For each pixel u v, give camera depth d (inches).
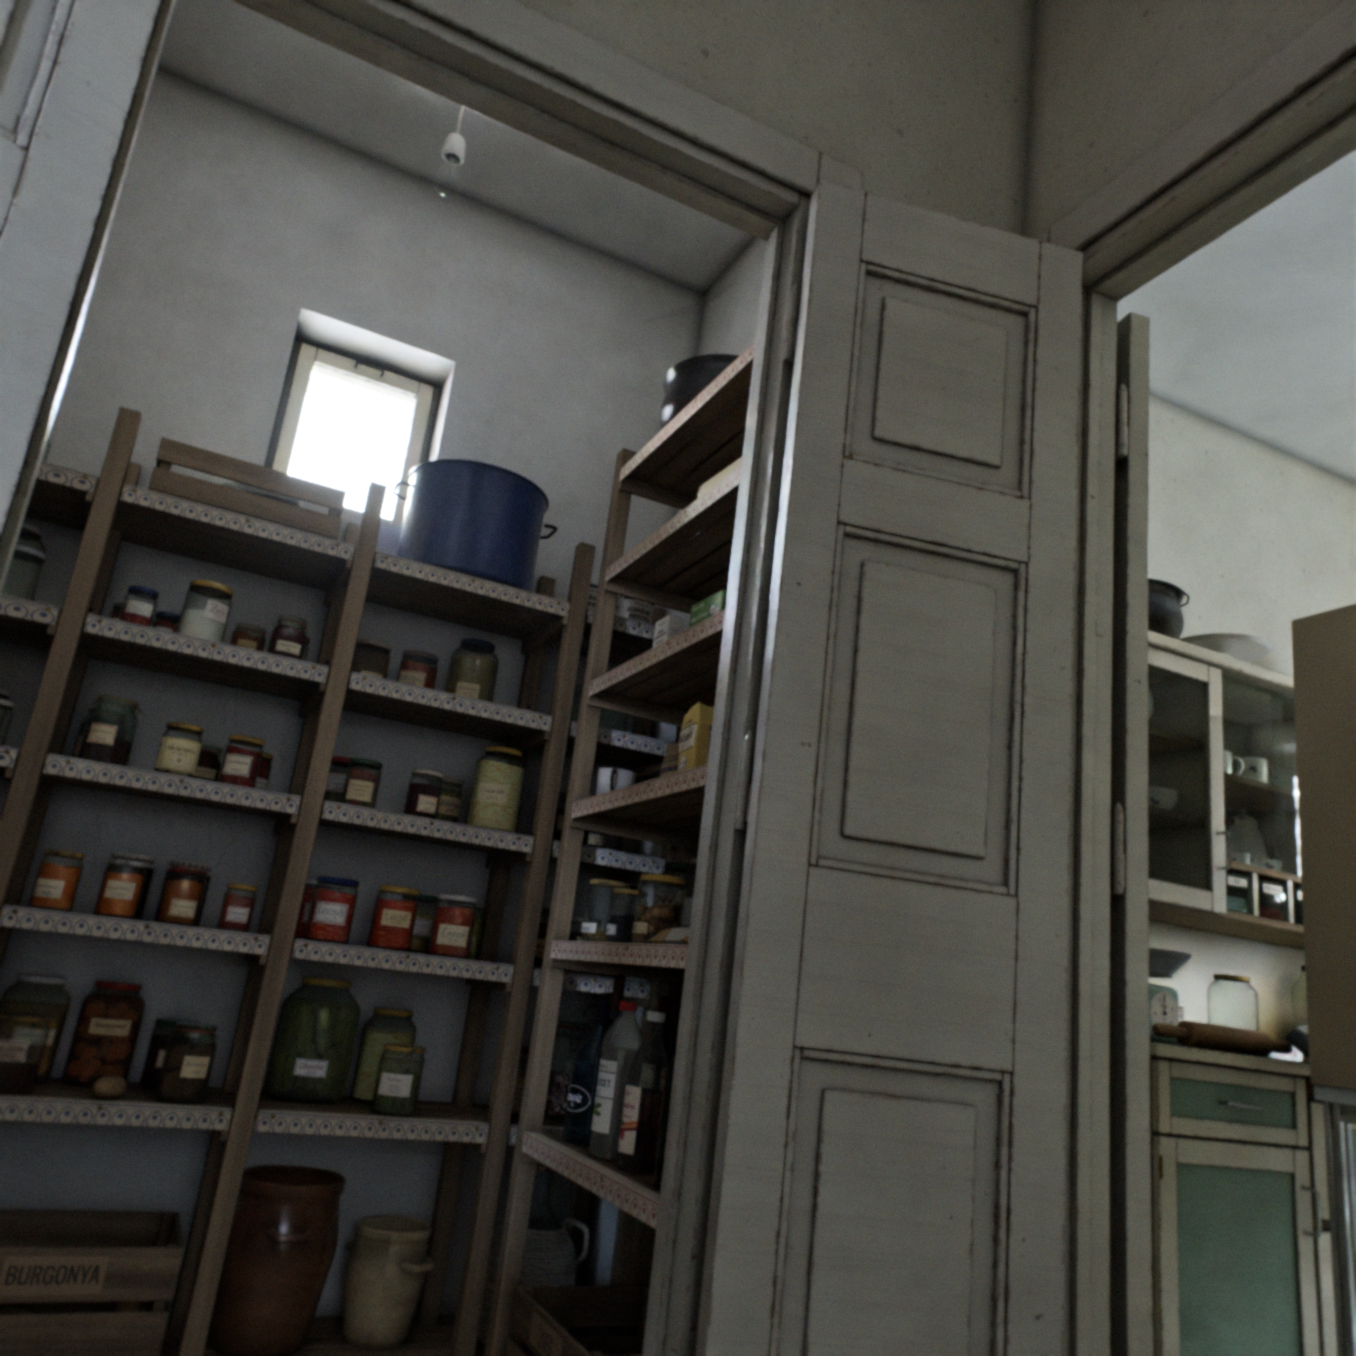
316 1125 84.31
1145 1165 59.70
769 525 62.19
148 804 95.29
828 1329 50.14
